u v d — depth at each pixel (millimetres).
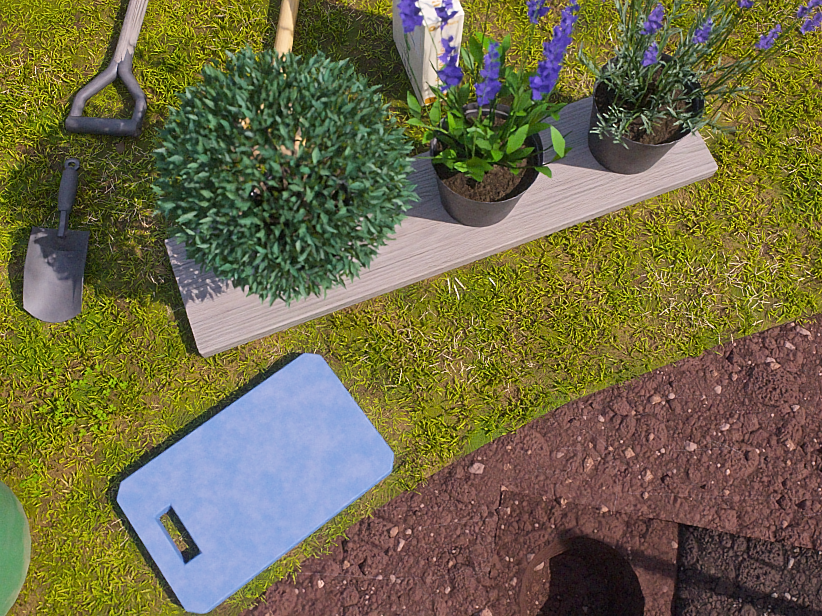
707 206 1497
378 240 1108
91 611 1255
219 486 1291
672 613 1282
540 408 1372
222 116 1105
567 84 1577
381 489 1323
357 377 1384
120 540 1287
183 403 1364
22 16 1609
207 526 1271
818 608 1280
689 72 1293
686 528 1316
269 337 1405
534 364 1393
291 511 1280
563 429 1364
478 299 1434
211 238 1126
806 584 1293
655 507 1327
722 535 1314
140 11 1586
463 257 1425
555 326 1414
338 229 1100
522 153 1293
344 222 1175
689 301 1439
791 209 1502
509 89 1195
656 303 1437
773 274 1456
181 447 1310
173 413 1356
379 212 1082
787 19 1642
